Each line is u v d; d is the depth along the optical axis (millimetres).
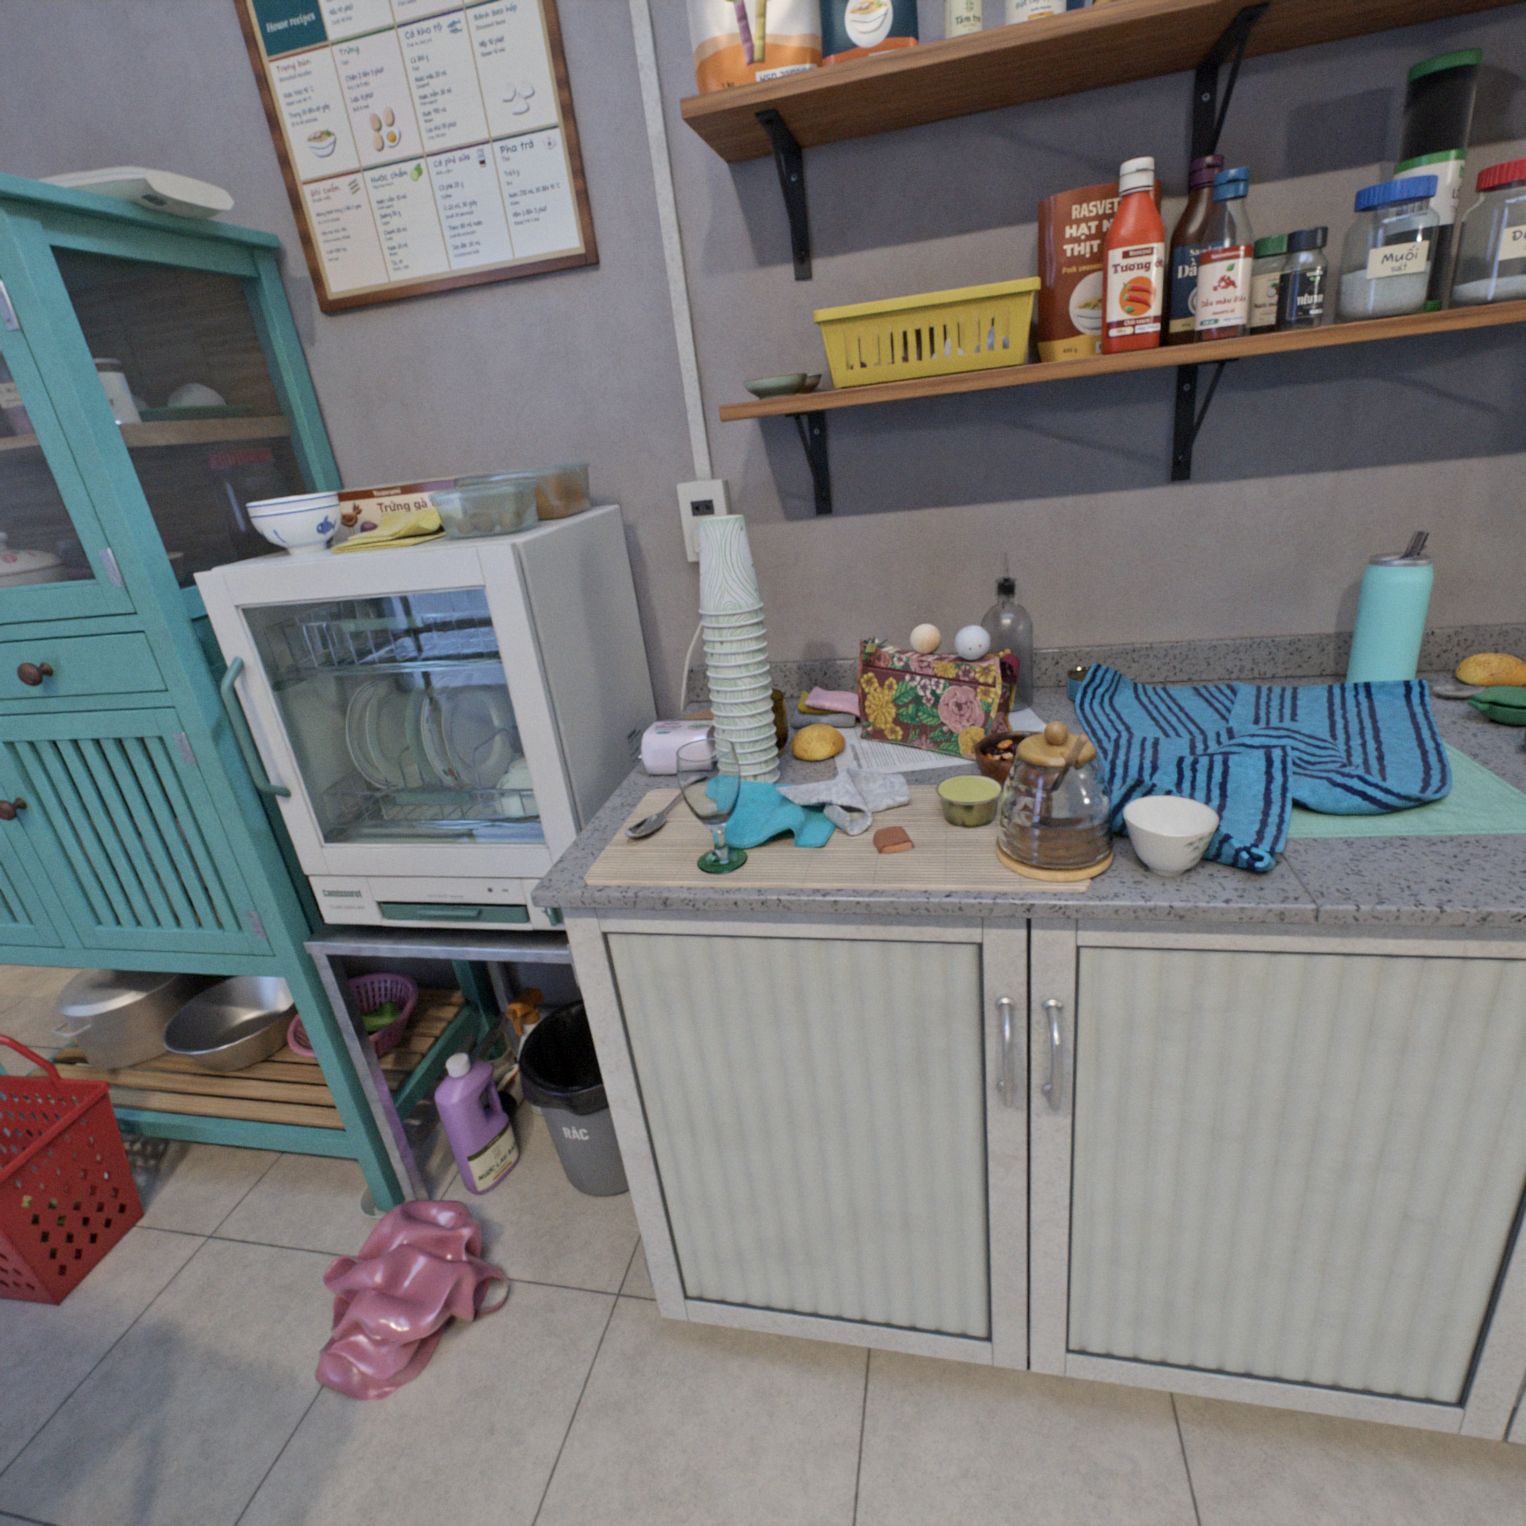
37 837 1303
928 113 1011
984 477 1199
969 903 776
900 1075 919
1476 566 1112
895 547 1263
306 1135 1464
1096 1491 1008
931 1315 1060
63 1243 1407
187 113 1237
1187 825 788
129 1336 1339
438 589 1011
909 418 1190
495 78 1129
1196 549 1176
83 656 1140
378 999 1730
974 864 824
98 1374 1287
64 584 1104
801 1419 1117
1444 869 733
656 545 1342
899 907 793
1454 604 1135
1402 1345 916
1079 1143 903
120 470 1034
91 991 1645
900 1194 993
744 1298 1131
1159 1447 1041
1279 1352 963
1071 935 800
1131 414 1129
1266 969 778
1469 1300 874
